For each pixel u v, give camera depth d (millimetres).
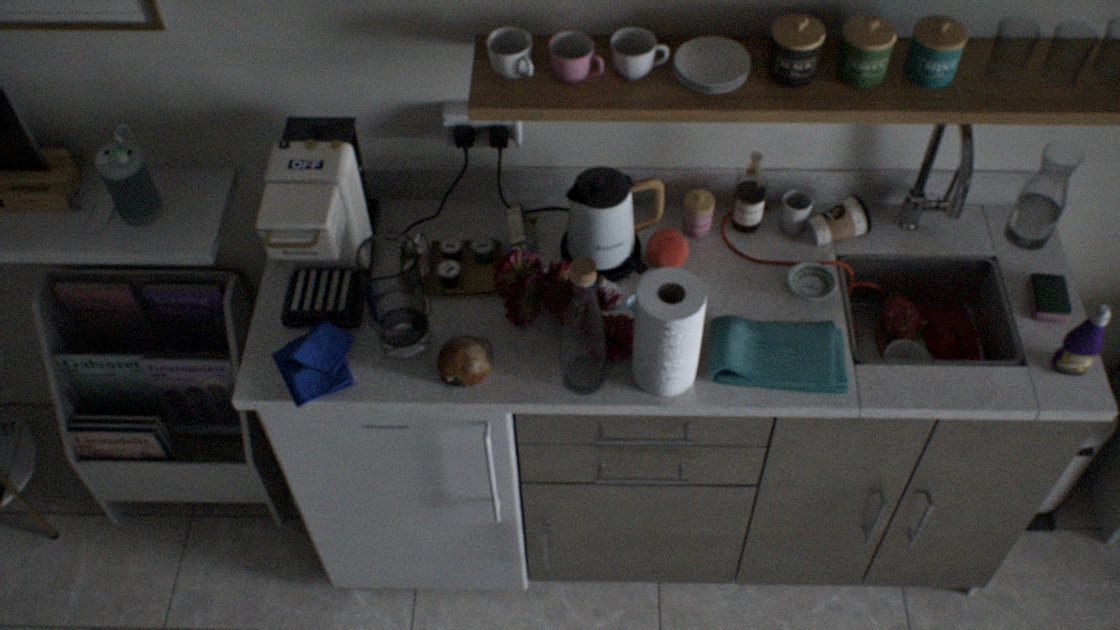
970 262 2213
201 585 2760
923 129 2153
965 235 2247
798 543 2473
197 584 2762
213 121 2177
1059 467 2188
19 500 2713
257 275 2550
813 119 1874
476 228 2272
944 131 2069
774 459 2187
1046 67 1923
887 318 2238
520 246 2125
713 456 2187
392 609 2717
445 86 2094
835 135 2170
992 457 2163
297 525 2859
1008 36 1974
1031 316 2118
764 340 2063
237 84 2101
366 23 1983
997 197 2279
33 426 3051
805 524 2401
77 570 2788
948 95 1881
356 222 2065
